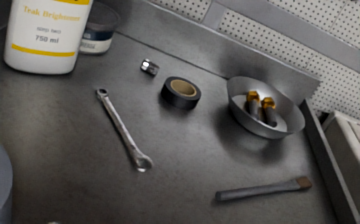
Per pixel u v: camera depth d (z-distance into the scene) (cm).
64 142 29.7
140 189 30.2
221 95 55.7
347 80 67.0
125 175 30.6
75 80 38.8
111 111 36.9
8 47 32.3
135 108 40.7
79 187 26.5
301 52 63.1
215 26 58.9
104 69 44.4
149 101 43.6
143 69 49.2
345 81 67.1
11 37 31.8
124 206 27.4
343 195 42.2
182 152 38.2
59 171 26.6
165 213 29.2
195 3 56.7
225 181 37.6
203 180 35.9
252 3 57.3
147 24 56.0
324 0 58.6
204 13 57.8
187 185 33.9
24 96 31.5
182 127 42.5
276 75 63.1
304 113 63.4
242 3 57.1
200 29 57.5
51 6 31.9
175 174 34.4
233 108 49.5
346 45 62.8
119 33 56.2
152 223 27.5
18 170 24.1
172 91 45.2
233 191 35.2
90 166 29.2
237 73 62.2
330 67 65.2
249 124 48.4
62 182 25.8
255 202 36.9
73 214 23.9
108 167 30.3
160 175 33.2
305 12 59.4
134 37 56.9
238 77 56.8
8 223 18.7
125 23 55.5
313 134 56.8
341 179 45.0
